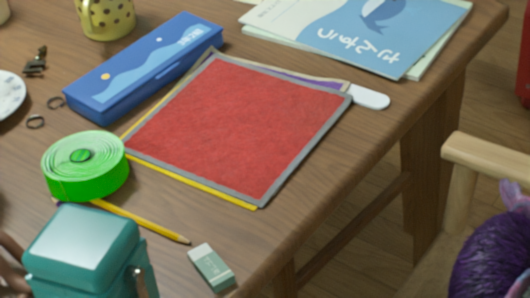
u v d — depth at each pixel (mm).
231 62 1135
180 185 976
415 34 1142
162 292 862
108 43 1201
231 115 1052
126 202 962
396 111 1044
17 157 1034
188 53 1124
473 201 1882
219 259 873
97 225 764
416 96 1062
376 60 1106
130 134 1040
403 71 1084
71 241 752
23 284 866
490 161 1002
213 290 854
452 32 1152
